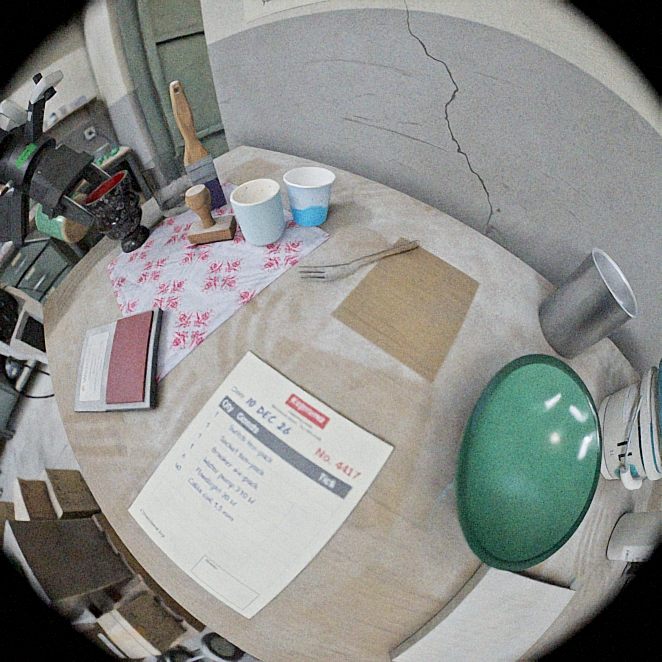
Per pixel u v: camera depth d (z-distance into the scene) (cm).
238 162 40.7
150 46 38.8
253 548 12.6
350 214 30.5
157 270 26.2
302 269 25.7
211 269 25.9
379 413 18.4
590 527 8.7
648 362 15.5
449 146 24.8
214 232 26.2
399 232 28.8
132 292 24.7
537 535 9.0
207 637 29.4
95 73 46.4
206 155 24.2
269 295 24.1
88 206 18.4
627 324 18.0
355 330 22.1
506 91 13.9
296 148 41.6
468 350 21.0
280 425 17.8
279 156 41.0
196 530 12.8
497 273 25.9
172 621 29.6
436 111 21.9
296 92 30.3
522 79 11.2
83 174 18.6
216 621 7.8
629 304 12.1
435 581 10.6
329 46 20.3
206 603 8.9
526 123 15.3
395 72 20.1
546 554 6.8
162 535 12.0
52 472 50.3
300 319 22.7
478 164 24.1
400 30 14.1
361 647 6.8
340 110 29.7
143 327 20.4
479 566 10.6
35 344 31.5
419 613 8.8
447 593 9.6
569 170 15.2
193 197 21.6
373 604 9.9
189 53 57.8
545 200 20.5
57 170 13.2
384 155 32.5
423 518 13.9
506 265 26.7
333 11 14.4
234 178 37.0
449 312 23.0
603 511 9.1
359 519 14.2
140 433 16.8
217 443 16.8
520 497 12.8
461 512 10.2
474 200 28.5
